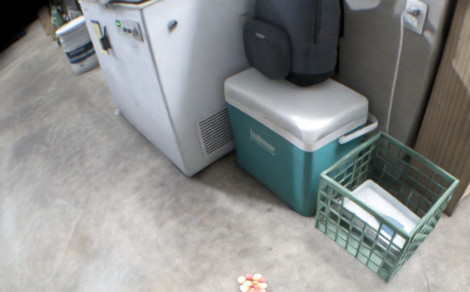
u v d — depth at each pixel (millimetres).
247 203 1299
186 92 997
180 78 933
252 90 977
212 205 1295
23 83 2089
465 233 1264
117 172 1391
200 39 856
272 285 1155
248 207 1291
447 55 792
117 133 1523
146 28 696
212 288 1147
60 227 1263
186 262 1188
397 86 998
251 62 944
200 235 1236
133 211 1288
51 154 1493
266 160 1180
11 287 1135
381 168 1244
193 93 1021
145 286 1147
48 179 1403
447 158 1101
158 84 902
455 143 1026
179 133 1118
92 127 1570
